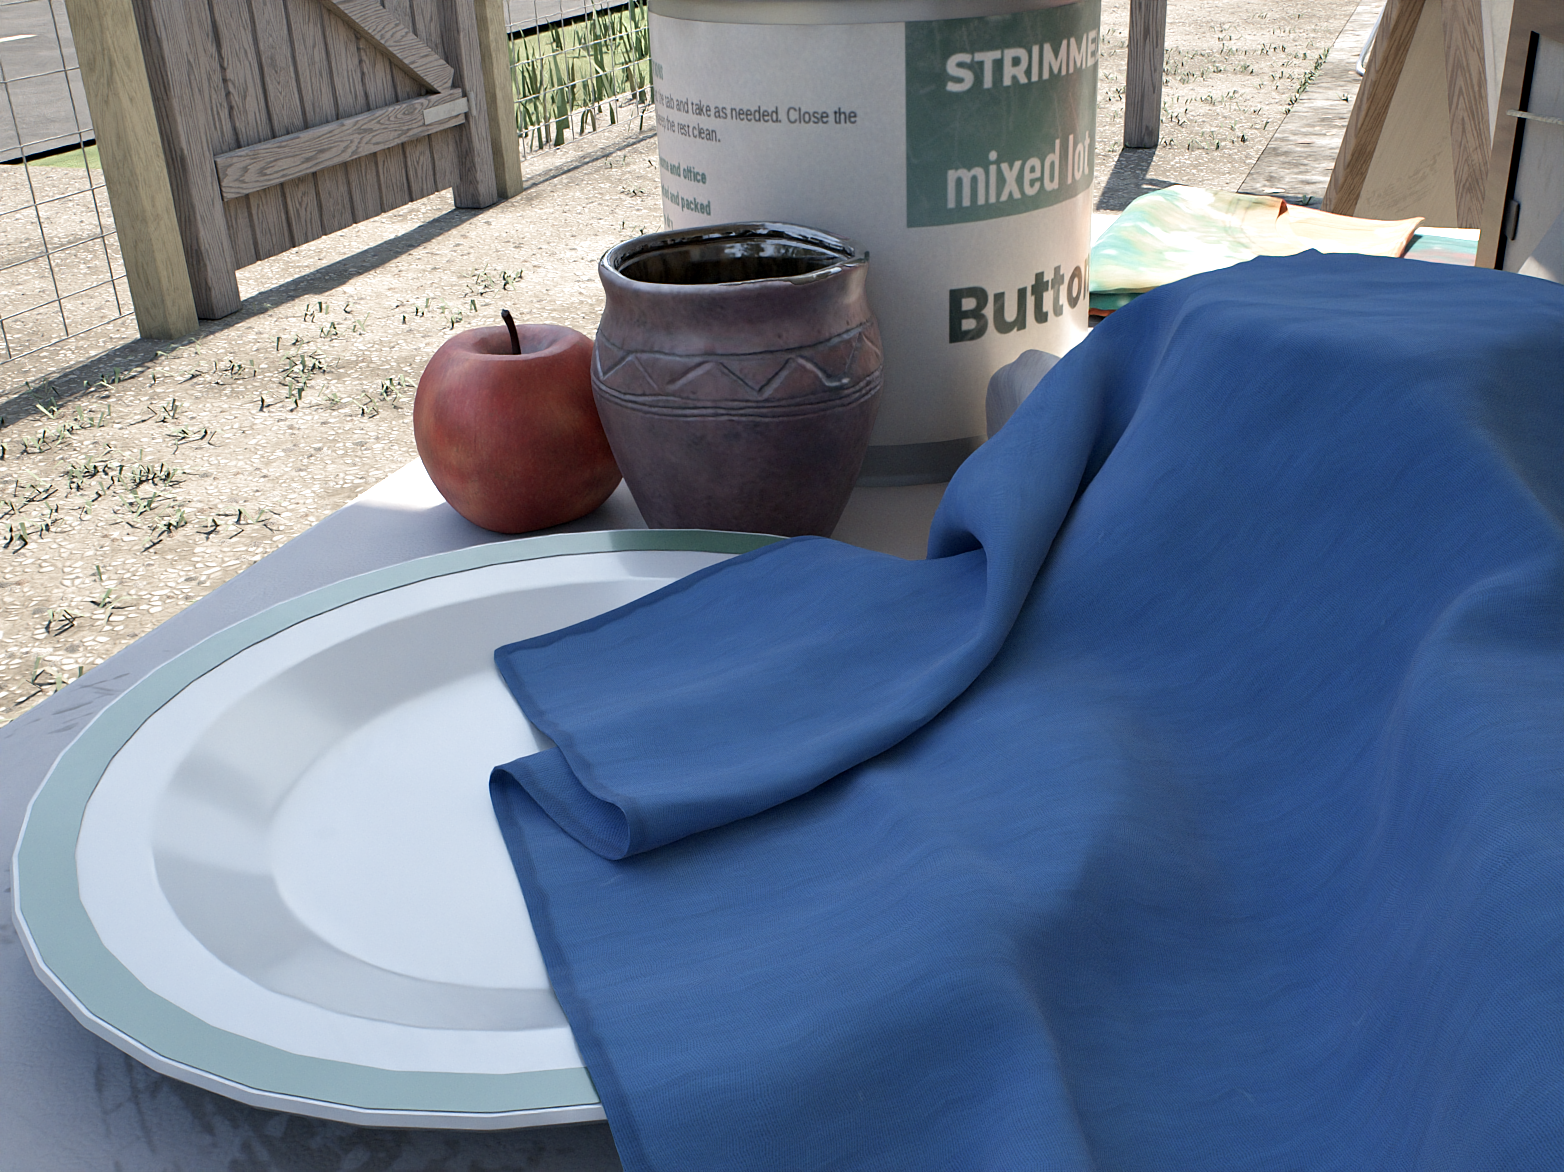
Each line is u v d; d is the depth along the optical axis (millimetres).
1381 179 1796
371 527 541
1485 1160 222
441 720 410
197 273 3514
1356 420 367
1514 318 382
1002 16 497
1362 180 1775
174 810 357
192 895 330
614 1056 272
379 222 4379
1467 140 1614
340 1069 273
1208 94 5700
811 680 402
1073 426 420
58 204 4769
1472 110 1612
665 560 458
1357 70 5957
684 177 546
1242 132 4948
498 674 429
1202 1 8245
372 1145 287
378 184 4112
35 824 344
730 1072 266
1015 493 404
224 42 3524
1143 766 350
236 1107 297
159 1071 275
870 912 311
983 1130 267
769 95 507
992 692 382
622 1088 264
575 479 516
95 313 3651
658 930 326
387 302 3636
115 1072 307
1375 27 5927
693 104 528
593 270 3820
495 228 4258
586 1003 294
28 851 335
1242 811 350
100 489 2658
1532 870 255
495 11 4406
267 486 2640
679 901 335
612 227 4214
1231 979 314
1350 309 397
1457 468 353
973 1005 276
